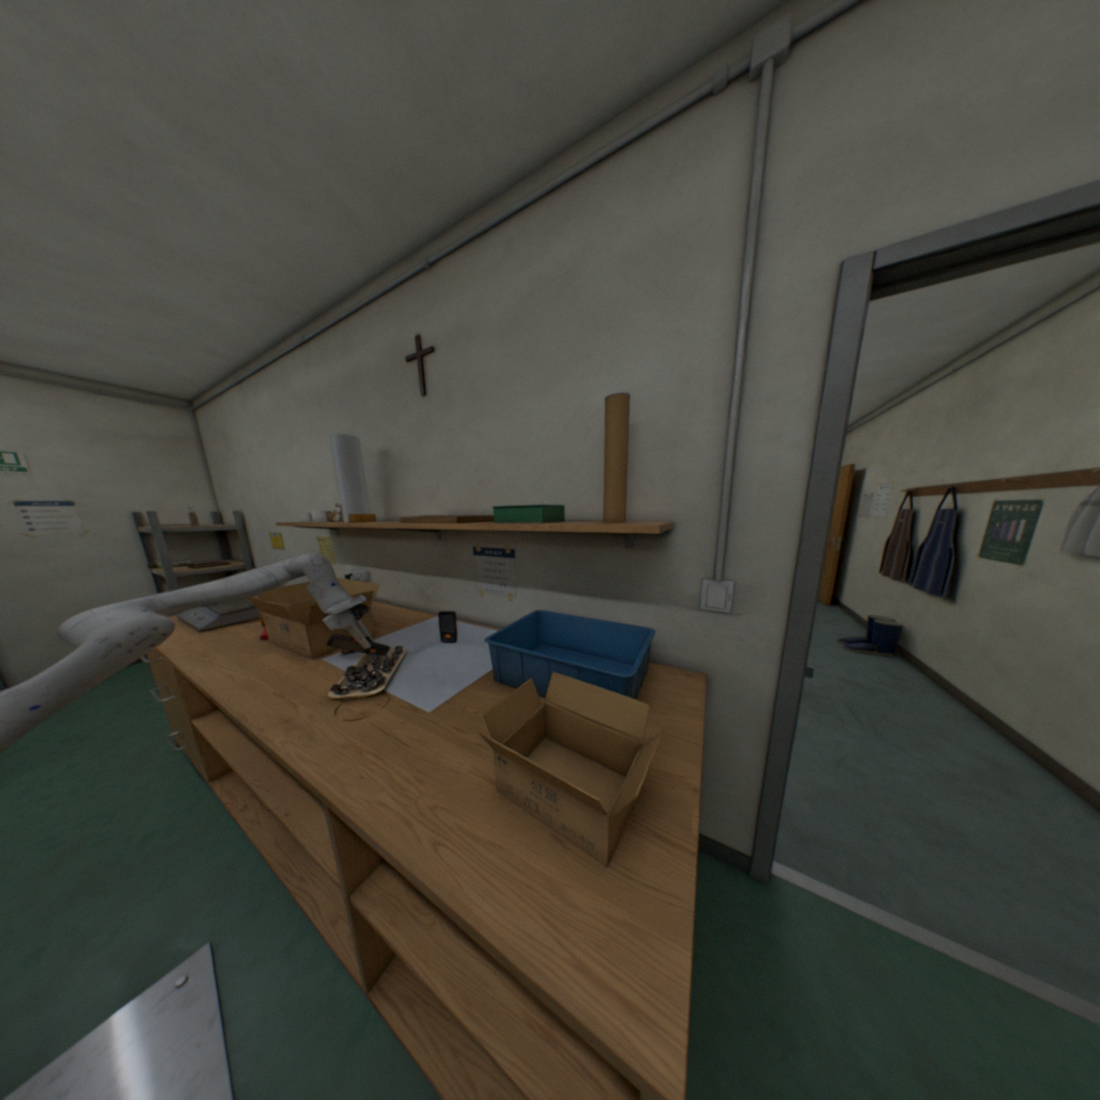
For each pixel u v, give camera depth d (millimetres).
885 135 547
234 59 633
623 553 935
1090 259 1191
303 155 804
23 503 1911
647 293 773
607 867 399
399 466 1371
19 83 663
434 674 884
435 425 1216
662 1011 284
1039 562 1378
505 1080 561
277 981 729
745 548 775
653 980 302
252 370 1834
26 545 1930
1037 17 458
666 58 642
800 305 642
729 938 789
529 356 963
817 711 1661
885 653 2266
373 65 645
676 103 662
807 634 734
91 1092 586
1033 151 480
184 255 1104
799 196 613
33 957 775
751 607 793
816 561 699
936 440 2110
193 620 1315
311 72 654
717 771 921
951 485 1929
